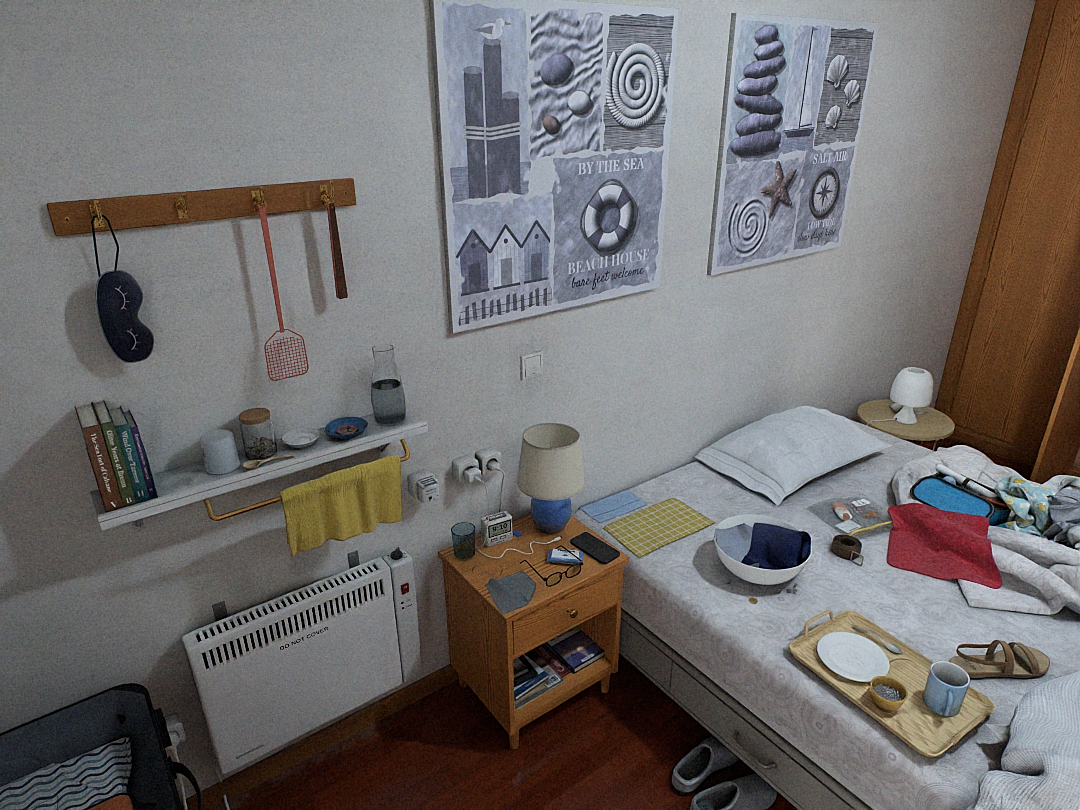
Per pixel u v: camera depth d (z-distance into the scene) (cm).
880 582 208.6
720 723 202.7
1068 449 338.4
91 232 136.0
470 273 188.9
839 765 169.7
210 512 152.8
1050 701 148.8
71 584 156.8
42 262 134.2
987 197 356.8
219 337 158.0
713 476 265.2
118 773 152.6
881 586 206.9
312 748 212.2
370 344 180.7
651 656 222.3
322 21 149.1
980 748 156.5
